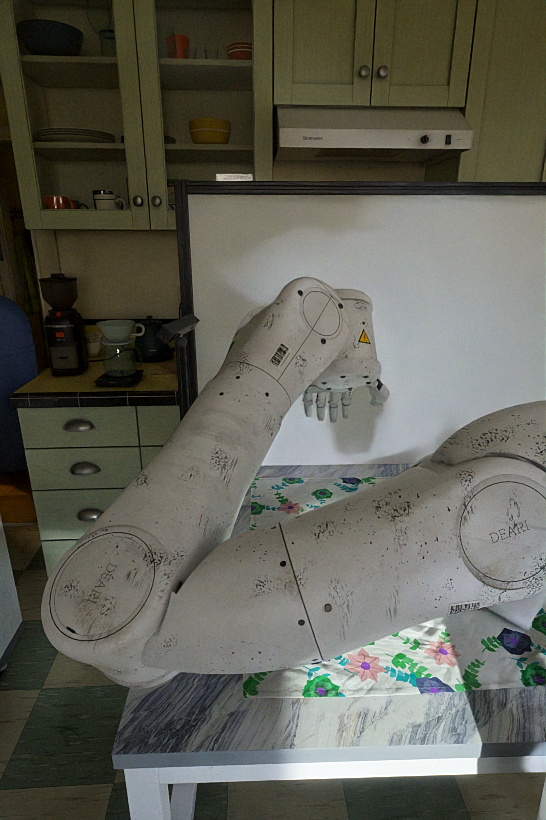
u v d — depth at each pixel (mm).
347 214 1303
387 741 701
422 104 1608
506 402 1493
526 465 322
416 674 806
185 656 304
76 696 1557
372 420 1499
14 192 4226
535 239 1339
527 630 892
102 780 1319
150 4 1481
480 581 313
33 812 1246
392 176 1988
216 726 722
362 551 303
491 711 745
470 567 317
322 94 1583
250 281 1352
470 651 851
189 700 762
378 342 1419
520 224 1325
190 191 1245
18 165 1601
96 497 1699
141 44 1512
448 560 308
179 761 692
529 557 318
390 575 299
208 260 1330
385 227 1317
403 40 1554
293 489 1391
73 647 294
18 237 4069
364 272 1354
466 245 1339
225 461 385
